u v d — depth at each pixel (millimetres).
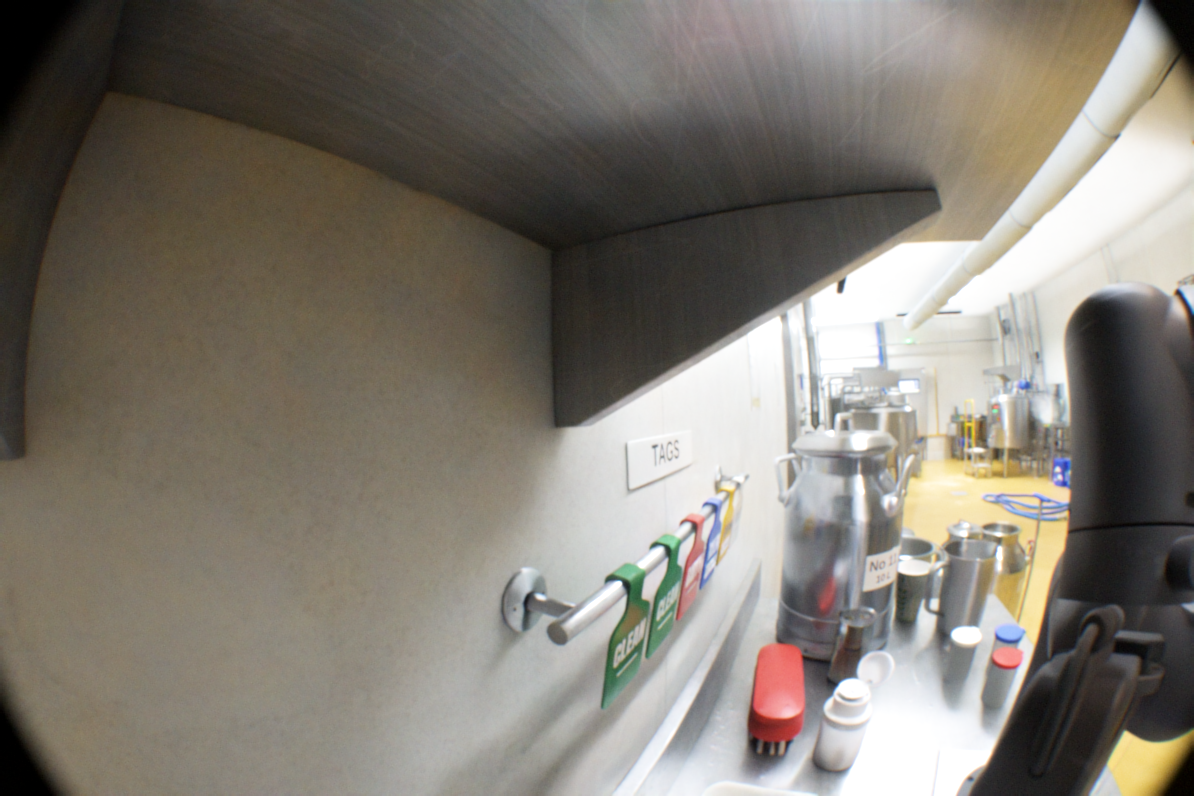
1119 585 52
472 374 242
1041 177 1437
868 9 74
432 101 129
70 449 53
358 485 170
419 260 205
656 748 319
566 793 282
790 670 453
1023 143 107
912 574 601
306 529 144
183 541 93
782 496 678
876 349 8086
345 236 163
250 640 109
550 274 316
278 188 128
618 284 286
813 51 102
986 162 136
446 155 171
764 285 237
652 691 466
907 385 7416
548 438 307
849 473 577
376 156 159
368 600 166
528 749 250
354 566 162
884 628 539
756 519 1223
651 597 467
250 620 111
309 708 123
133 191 67
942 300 4455
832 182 197
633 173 204
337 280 162
